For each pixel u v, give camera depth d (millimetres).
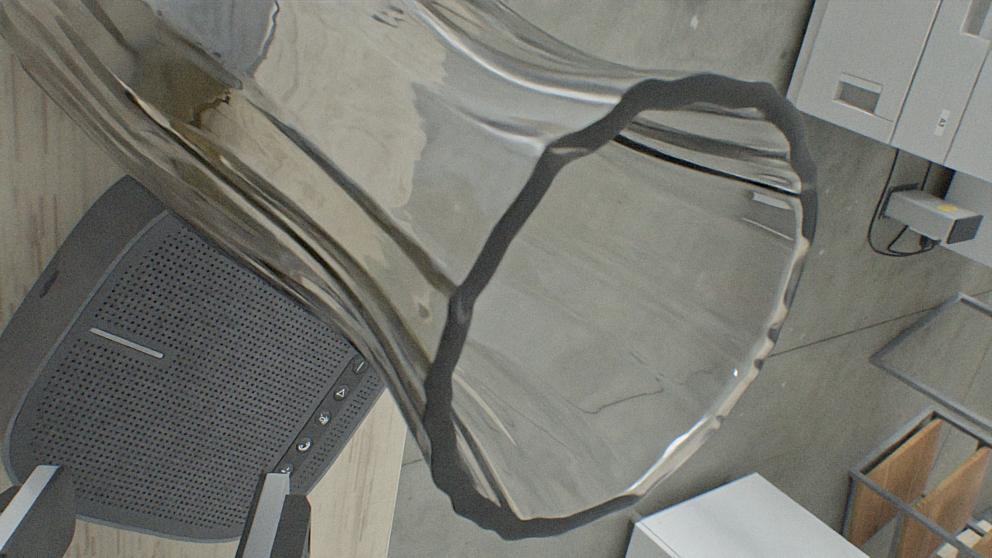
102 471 282
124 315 264
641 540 2425
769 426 2780
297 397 316
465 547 2113
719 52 1885
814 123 2208
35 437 265
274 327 297
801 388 2797
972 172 1725
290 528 216
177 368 282
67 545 229
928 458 3593
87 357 263
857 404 3108
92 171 272
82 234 271
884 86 1841
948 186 2794
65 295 262
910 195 2582
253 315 290
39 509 210
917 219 2528
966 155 1729
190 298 274
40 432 264
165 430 290
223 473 311
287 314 298
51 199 268
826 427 3037
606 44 1686
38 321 265
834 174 2366
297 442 325
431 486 1943
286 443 322
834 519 3454
